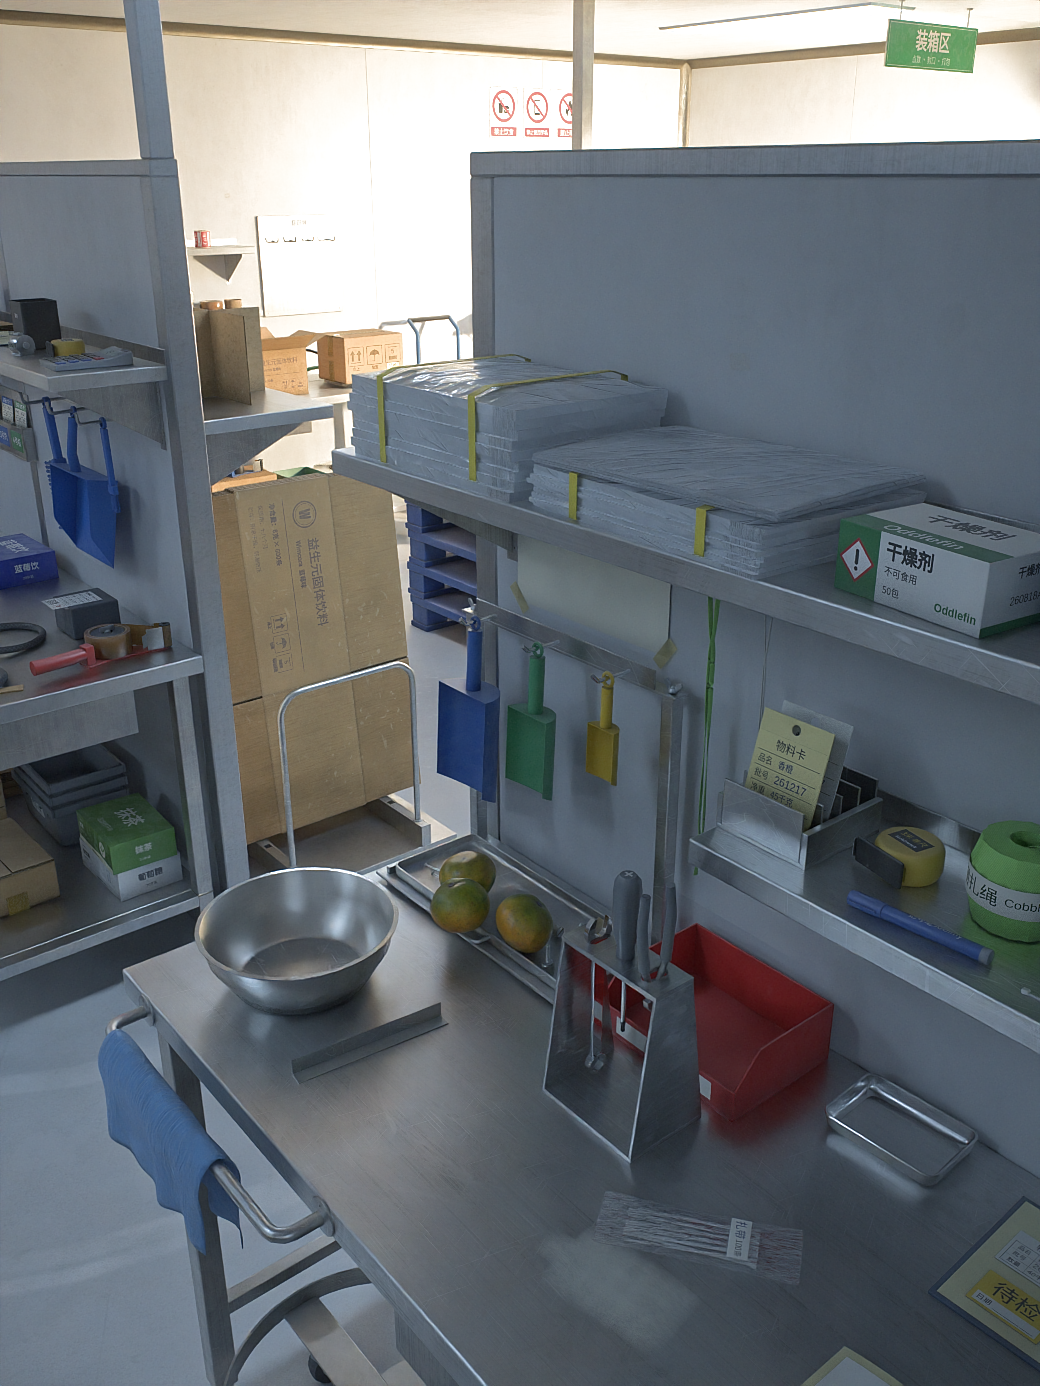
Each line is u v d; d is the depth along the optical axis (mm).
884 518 1024
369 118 6316
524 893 1653
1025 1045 1030
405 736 3446
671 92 7509
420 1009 1527
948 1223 1242
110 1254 2201
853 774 1312
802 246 1245
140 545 2836
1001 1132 1325
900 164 1139
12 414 3291
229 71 5801
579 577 1641
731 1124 1372
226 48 5760
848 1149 1337
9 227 2989
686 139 7651
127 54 5496
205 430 2578
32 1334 2050
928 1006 1361
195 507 2594
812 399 1282
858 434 1248
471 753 1828
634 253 1425
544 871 1847
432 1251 1212
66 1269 2171
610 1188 1286
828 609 1015
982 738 1223
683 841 1613
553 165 1491
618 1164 1317
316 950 1676
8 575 3141
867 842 1227
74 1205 2306
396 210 6570
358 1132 1362
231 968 1625
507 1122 1376
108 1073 1512
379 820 3446
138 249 2456
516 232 1574
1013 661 896
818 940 1467
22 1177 2371
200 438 2555
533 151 1514
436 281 6858
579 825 1782
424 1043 1501
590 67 4842
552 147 7080
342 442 6785
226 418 2600
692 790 1575
